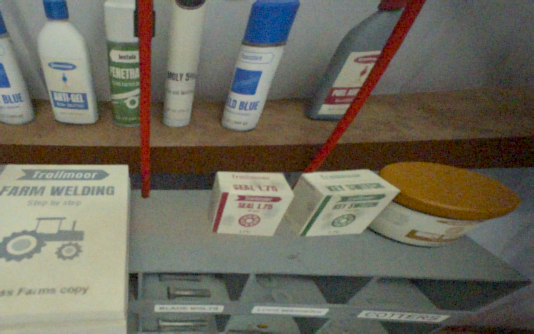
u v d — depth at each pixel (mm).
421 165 444
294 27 573
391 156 542
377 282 521
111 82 528
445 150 537
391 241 438
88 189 425
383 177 422
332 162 548
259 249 419
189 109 565
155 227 453
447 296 475
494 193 392
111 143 521
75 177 450
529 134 528
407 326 538
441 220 390
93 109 562
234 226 431
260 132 558
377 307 447
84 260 319
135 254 408
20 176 450
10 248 333
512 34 616
